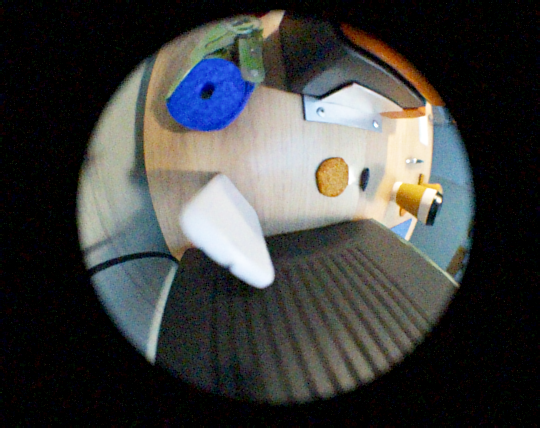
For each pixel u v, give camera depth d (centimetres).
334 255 13.2
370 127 14.3
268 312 8.0
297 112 12.4
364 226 17.9
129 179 12.3
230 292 9.5
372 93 7.3
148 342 6.8
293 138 13.5
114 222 9.1
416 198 14.7
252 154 13.3
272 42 7.7
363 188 17.7
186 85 6.4
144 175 16.1
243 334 6.3
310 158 14.8
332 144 14.7
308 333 6.3
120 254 9.3
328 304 8.2
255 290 9.9
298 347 5.4
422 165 21.7
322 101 11.9
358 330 5.7
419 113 7.5
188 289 9.2
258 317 7.6
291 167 14.8
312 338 5.9
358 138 15.1
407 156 18.8
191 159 11.8
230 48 6.7
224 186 10.2
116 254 8.5
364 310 7.0
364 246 13.9
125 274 9.2
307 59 5.6
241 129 12.0
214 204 6.5
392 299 6.9
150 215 18.0
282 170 14.7
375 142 15.9
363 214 20.8
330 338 5.7
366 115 13.5
